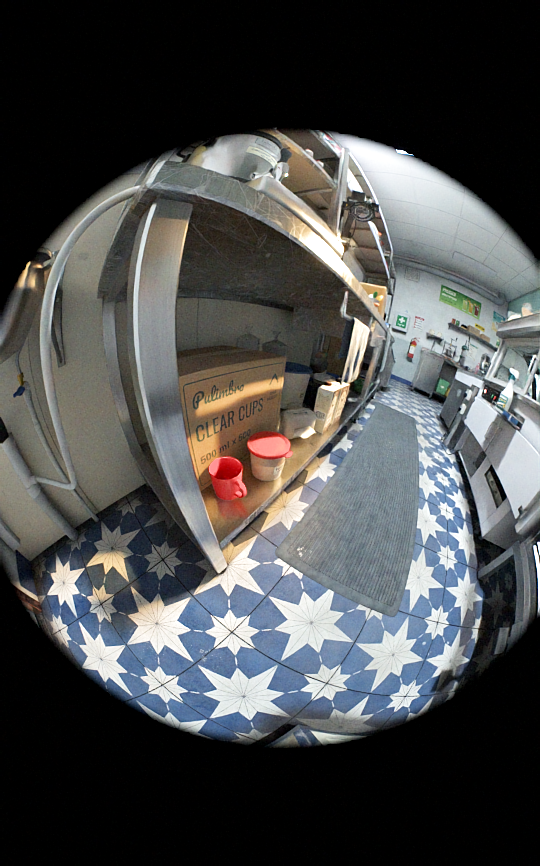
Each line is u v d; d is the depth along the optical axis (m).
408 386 3.316
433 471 0.953
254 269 0.265
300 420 0.654
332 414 0.788
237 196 0.058
